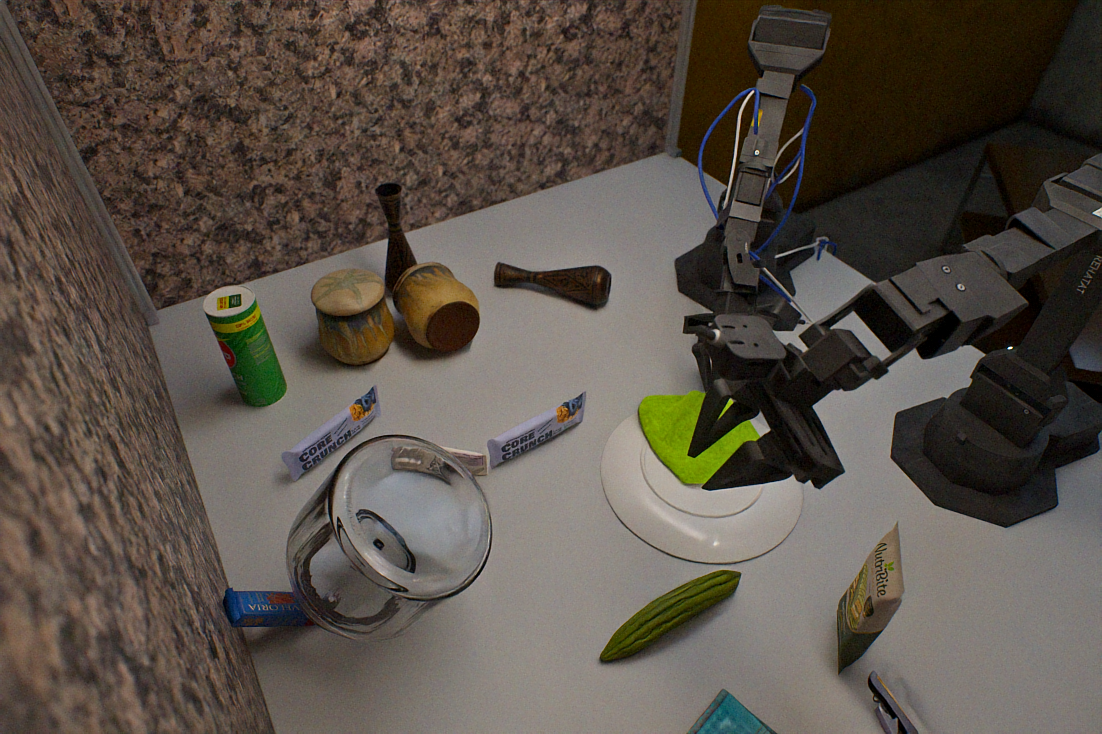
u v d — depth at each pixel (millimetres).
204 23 987
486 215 1421
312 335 1157
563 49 1317
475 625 802
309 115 1141
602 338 1155
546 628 800
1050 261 595
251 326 948
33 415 372
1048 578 848
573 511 913
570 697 745
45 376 427
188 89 1026
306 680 757
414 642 787
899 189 3152
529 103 1348
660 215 1424
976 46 3009
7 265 447
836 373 535
